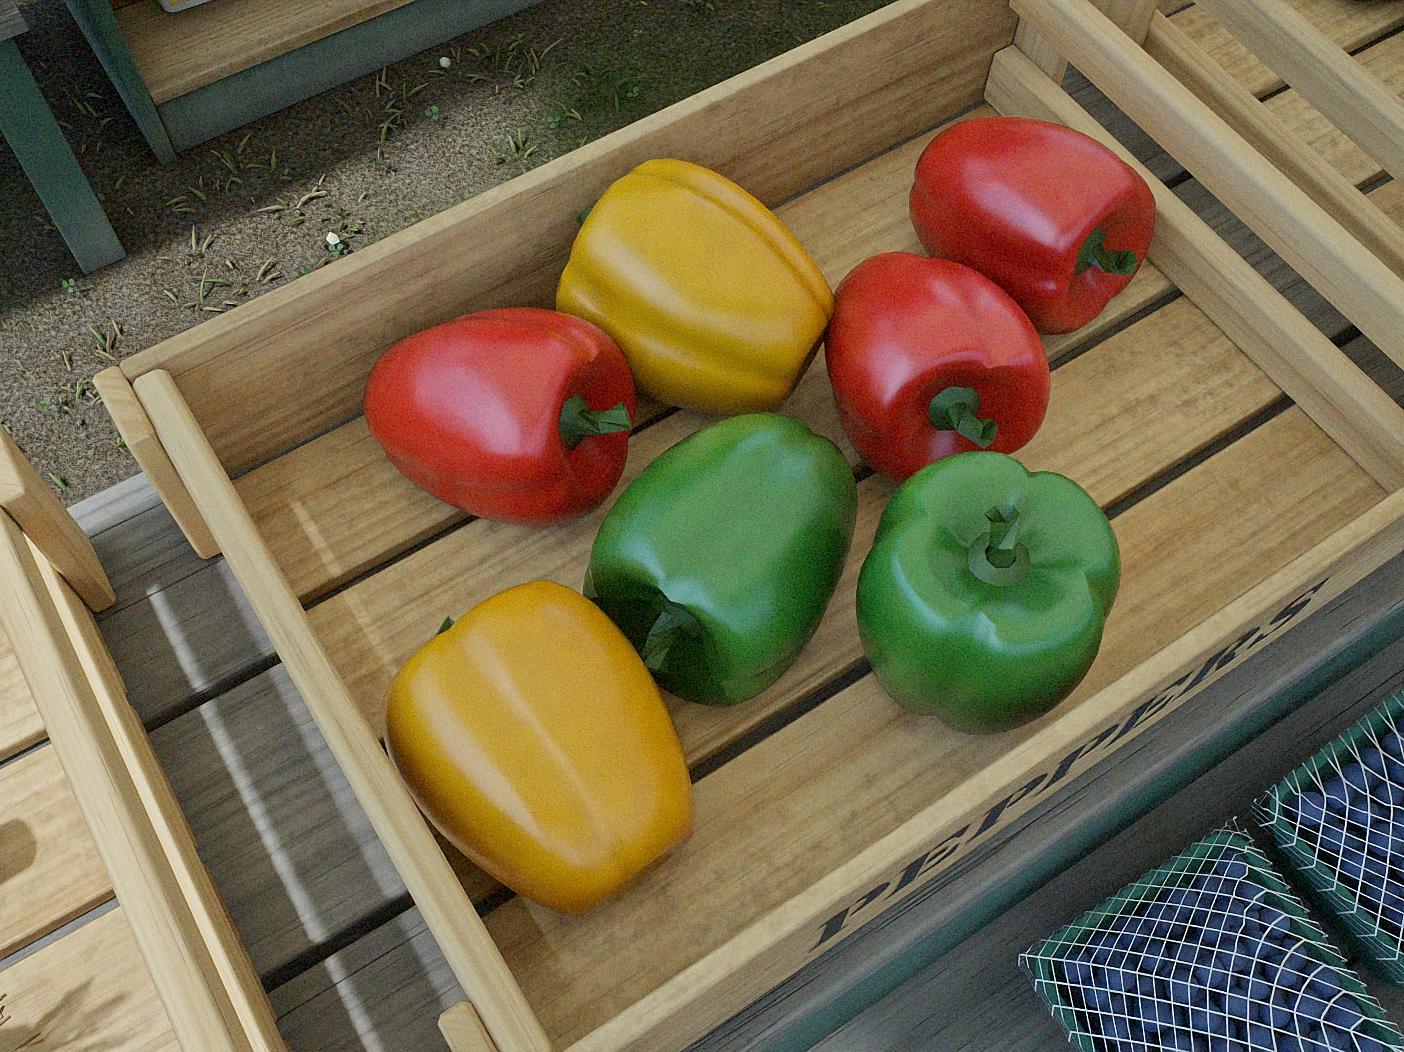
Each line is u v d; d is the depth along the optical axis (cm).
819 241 59.6
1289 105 64.1
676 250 48.7
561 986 44.4
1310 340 54.0
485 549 52.1
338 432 54.5
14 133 162.7
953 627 40.9
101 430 172.9
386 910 47.2
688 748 48.4
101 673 46.6
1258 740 71.1
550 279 55.8
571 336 48.2
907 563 41.7
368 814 39.6
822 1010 52.2
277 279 184.9
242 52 188.8
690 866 46.4
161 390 46.2
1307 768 62.8
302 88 198.9
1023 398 49.1
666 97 202.4
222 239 188.1
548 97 202.0
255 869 47.0
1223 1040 55.8
